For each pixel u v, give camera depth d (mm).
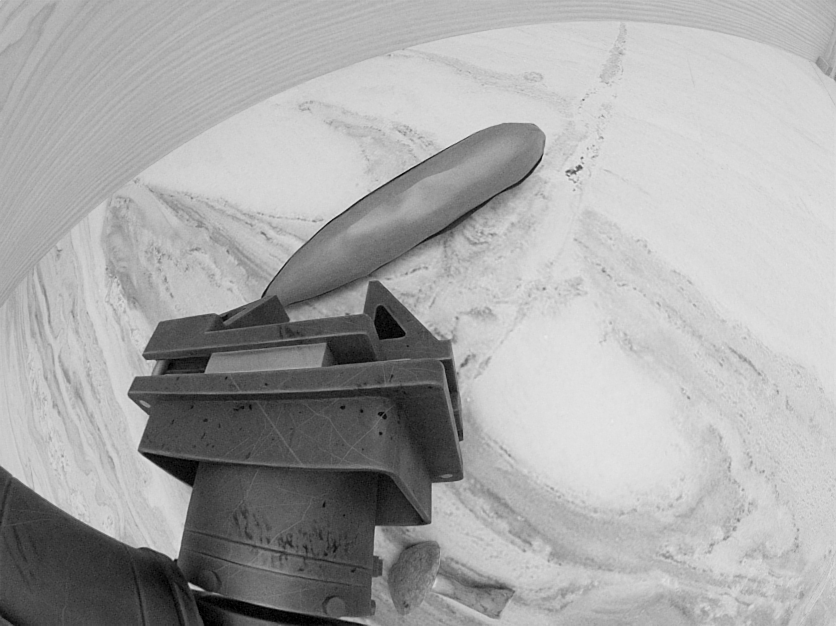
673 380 149
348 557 76
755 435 126
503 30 247
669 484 134
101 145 233
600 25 235
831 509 81
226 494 74
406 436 89
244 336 103
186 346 105
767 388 131
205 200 245
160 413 92
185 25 174
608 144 194
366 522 89
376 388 83
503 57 234
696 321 154
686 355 150
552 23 243
